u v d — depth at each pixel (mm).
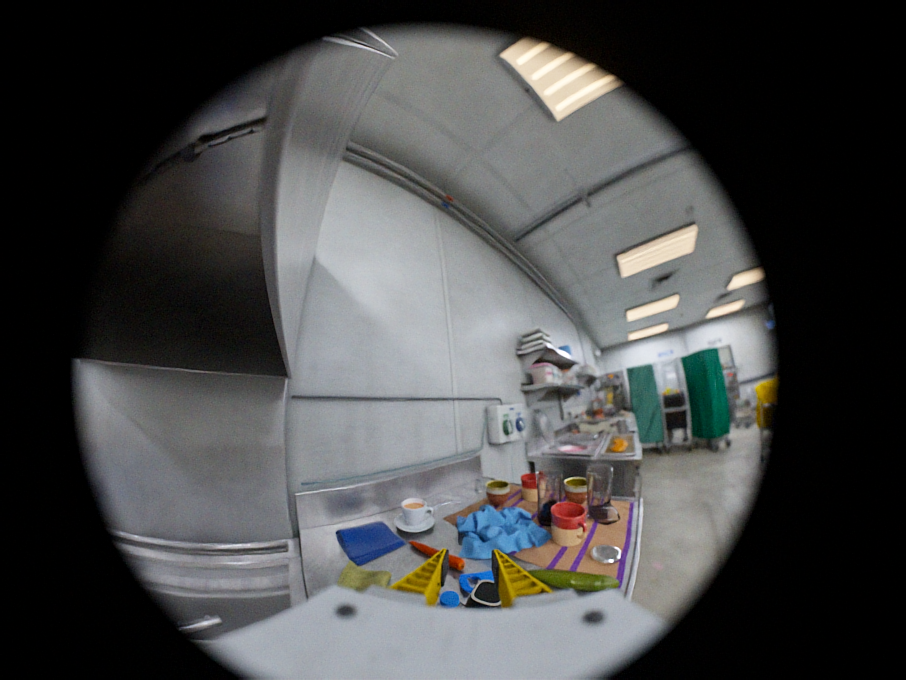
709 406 1464
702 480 959
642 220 1113
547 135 707
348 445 612
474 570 310
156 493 209
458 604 116
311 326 613
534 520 464
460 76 417
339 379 640
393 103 589
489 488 604
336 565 322
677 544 542
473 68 357
